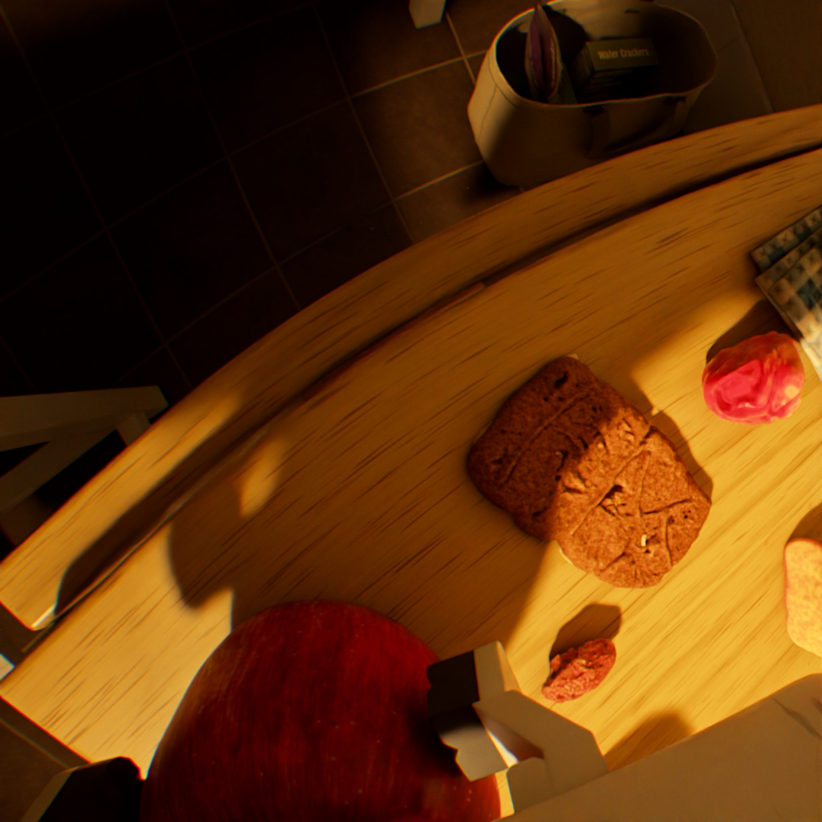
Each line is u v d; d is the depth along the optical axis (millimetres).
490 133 546
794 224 173
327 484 86
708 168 172
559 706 137
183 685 58
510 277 113
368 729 57
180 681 58
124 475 58
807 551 194
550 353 124
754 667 197
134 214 275
